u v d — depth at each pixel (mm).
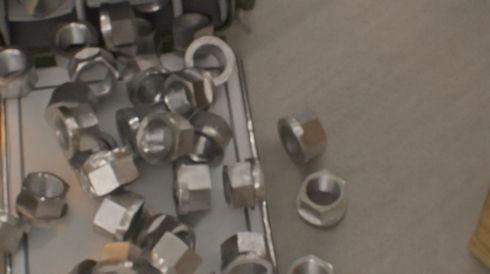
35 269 803
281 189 855
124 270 750
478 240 806
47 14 884
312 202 824
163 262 737
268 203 849
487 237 790
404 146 874
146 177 843
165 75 855
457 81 906
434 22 937
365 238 833
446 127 883
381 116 889
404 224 839
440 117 888
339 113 891
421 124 885
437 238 832
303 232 836
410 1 949
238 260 767
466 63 915
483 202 848
